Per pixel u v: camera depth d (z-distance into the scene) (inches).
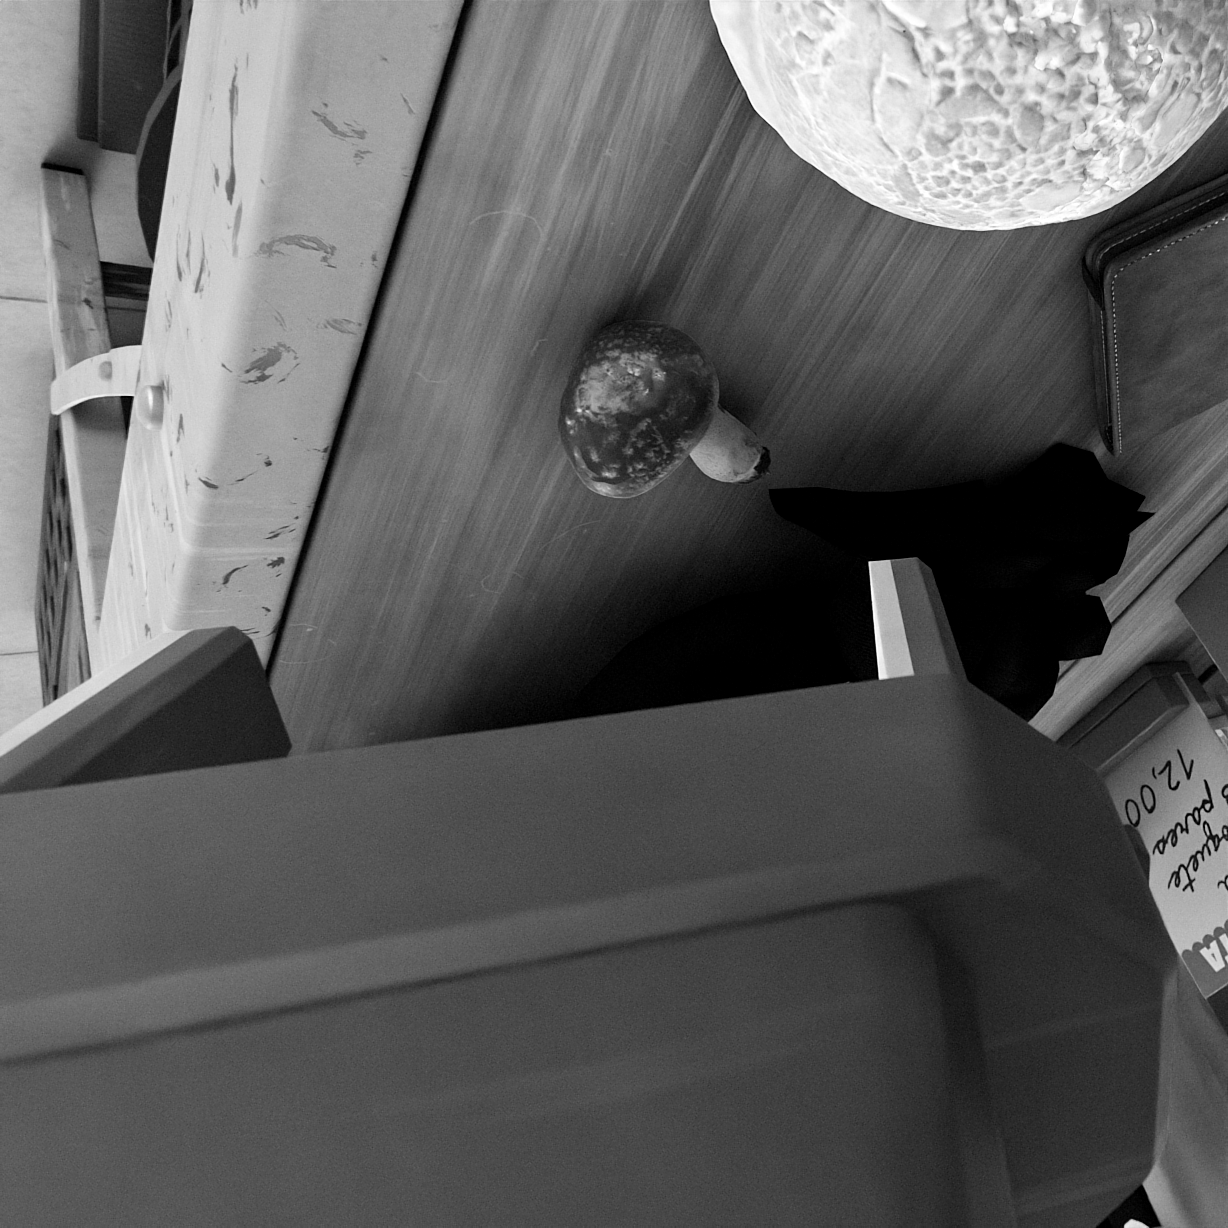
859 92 6.54
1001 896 2.76
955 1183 2.04
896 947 2.52
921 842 2.70
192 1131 2.02
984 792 2.94
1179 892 24.95
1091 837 3.29
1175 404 13.85
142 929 2.36
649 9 6.72
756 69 6.89
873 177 7.25
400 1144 2.01
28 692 39.44
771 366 9.95
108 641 10.84
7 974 2.23
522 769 2.94
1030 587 14.77
